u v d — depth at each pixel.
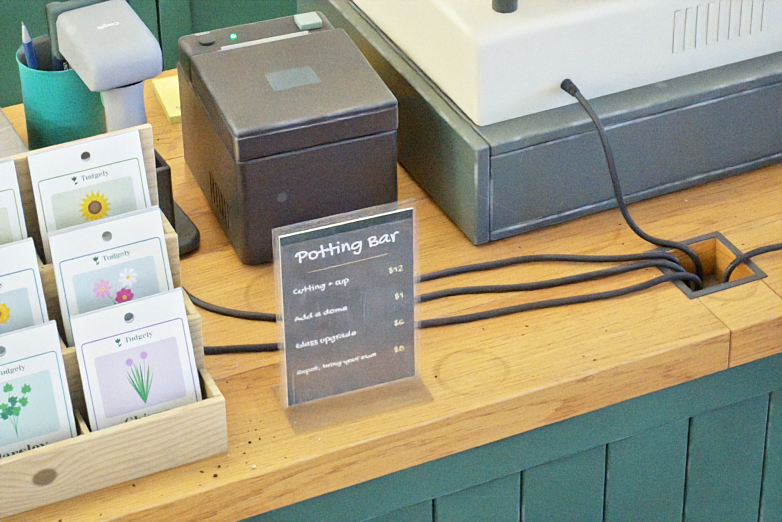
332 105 1.605
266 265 1.644
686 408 1.594
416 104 1.703
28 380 1.384
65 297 1.410
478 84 1.617
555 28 1.622
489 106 1.630
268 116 1.593
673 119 1.675
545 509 1.596
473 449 1.519
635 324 1.553
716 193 1.716
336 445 1.438
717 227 1.669
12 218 1.411
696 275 1.654
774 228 1.665
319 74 1.649
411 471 1.503
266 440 1.446
